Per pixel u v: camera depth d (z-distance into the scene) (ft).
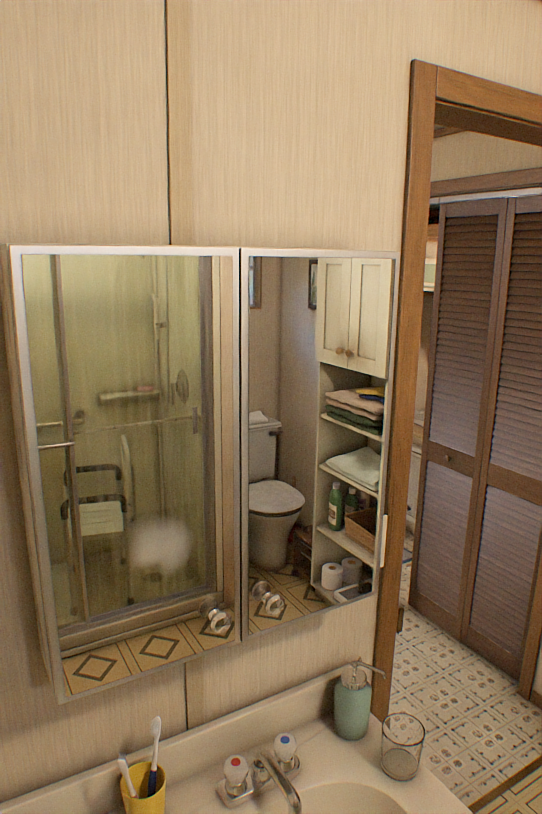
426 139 3.274
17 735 2.825
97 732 3.066
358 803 3.344
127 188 2.524
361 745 3.592
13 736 2.815
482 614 8.244
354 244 3.224
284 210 2.950
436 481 8.771
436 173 7.868
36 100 2.257
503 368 7.475
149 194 2.580
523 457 7.359
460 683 7.833
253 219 2.872
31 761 2.897
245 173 2.795
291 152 2.896
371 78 3.039
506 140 6.842
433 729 7.027
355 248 3.234
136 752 3.168
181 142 2.580
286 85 2.799
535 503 7.258
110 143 2.443
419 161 3.283
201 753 3.357
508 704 7.426
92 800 3.031
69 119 2.337
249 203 2.841
